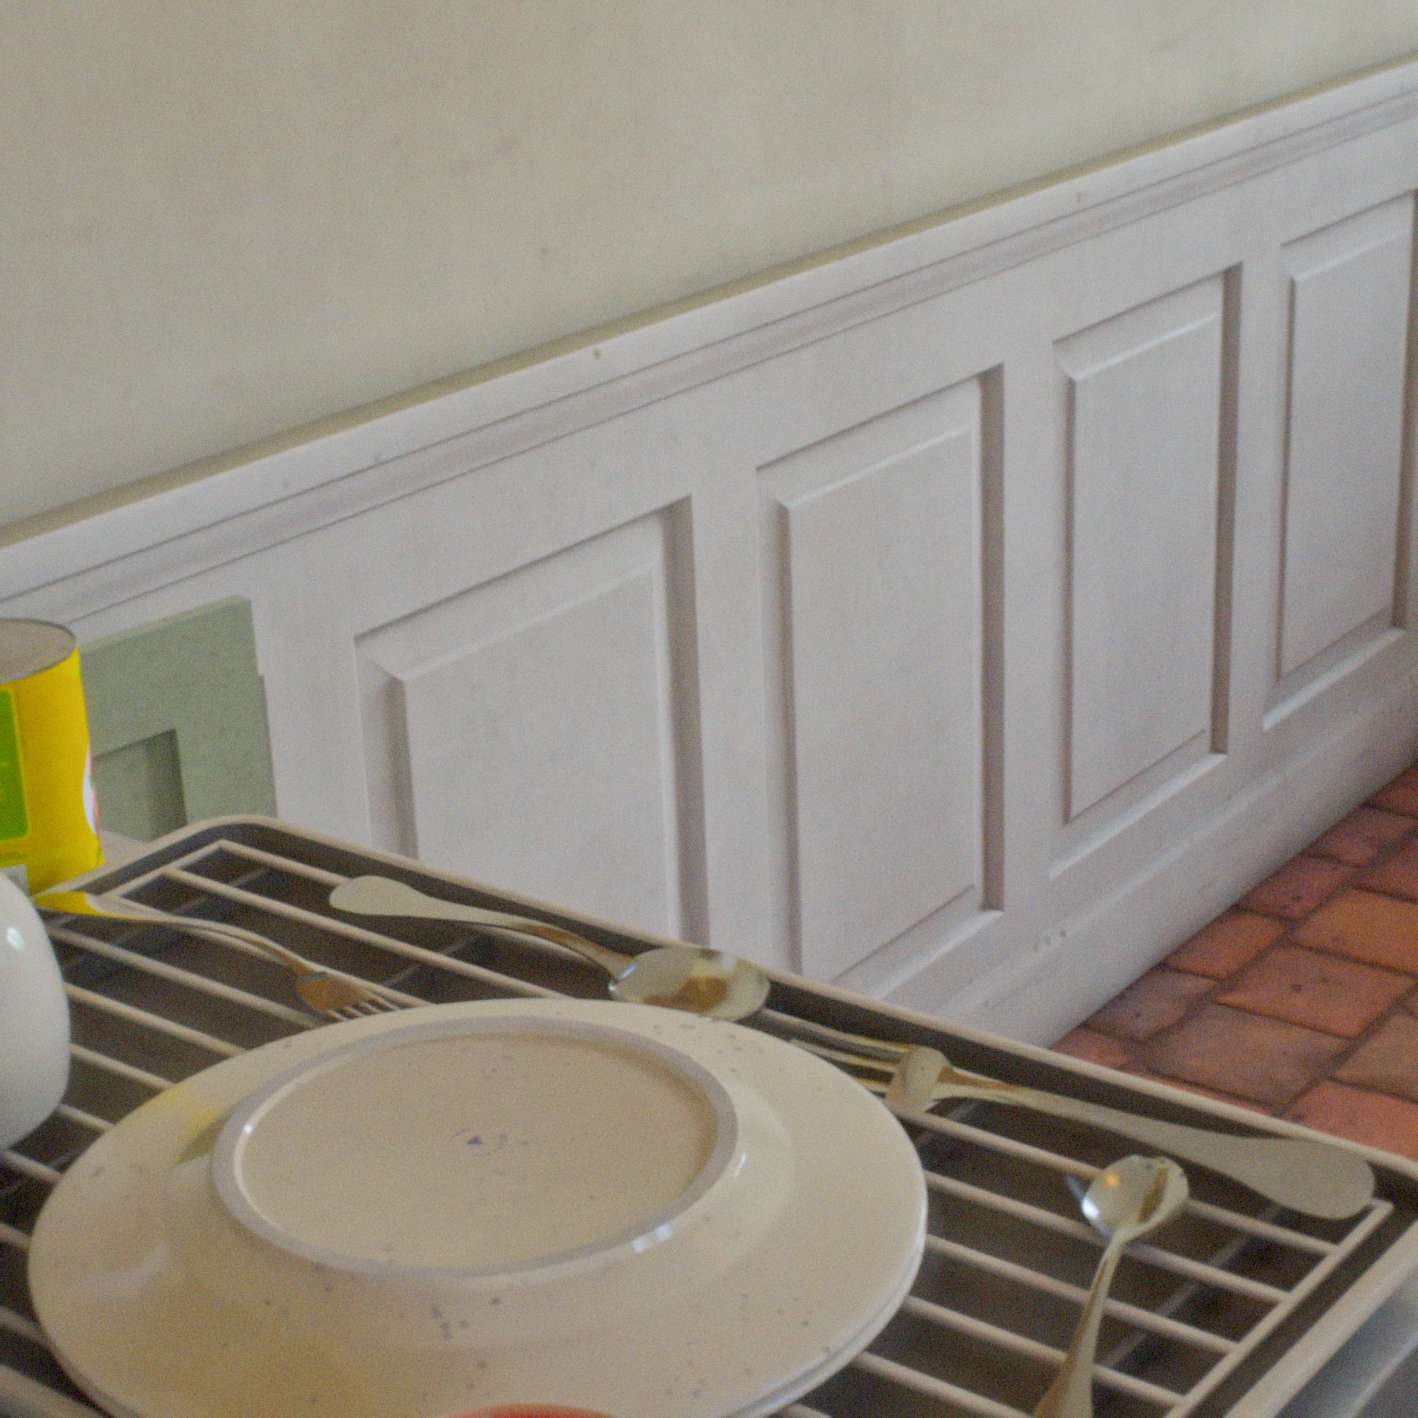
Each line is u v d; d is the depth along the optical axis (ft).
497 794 6.759
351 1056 2.872
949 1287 2.703
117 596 5.639
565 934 3.247
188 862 3.591
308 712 6.167
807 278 7.288
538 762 6.862
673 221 6.997
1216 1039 9.278
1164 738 9.580
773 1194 2.647
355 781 6.331
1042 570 8.669
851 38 7.462
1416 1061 9.091
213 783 5.579
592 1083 2.807
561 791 6.957
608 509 6.884
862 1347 2.517
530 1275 2.482
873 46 7.550
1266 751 10.247
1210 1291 2.645
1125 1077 2.956
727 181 7.144
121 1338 2.509
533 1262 2.495
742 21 7.070
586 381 6.641
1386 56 10.139
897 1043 3.030
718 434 7.190
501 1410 2.015
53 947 3.470
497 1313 2.462
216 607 5.502
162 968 3.299
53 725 3.565
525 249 6.570
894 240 7.609
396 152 6.167
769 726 7.688
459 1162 2.673
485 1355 2.438
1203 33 9.010
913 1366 2.585
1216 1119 2.883
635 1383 2.414
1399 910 10.126
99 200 5.527
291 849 3.646
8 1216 2.865
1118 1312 2.569
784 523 7.531
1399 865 10.476
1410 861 10.506
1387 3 10.063
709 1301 2.507
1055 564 8.797
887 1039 3.118
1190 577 9.512
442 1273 2.484
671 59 6.872
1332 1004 9.480
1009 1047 3.026
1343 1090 8.934
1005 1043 3.035
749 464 7.323
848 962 8.198
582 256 6.740
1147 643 9.348
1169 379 9.125
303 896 3.588
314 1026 3.153
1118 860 9.453
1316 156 9.666
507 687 6.714
